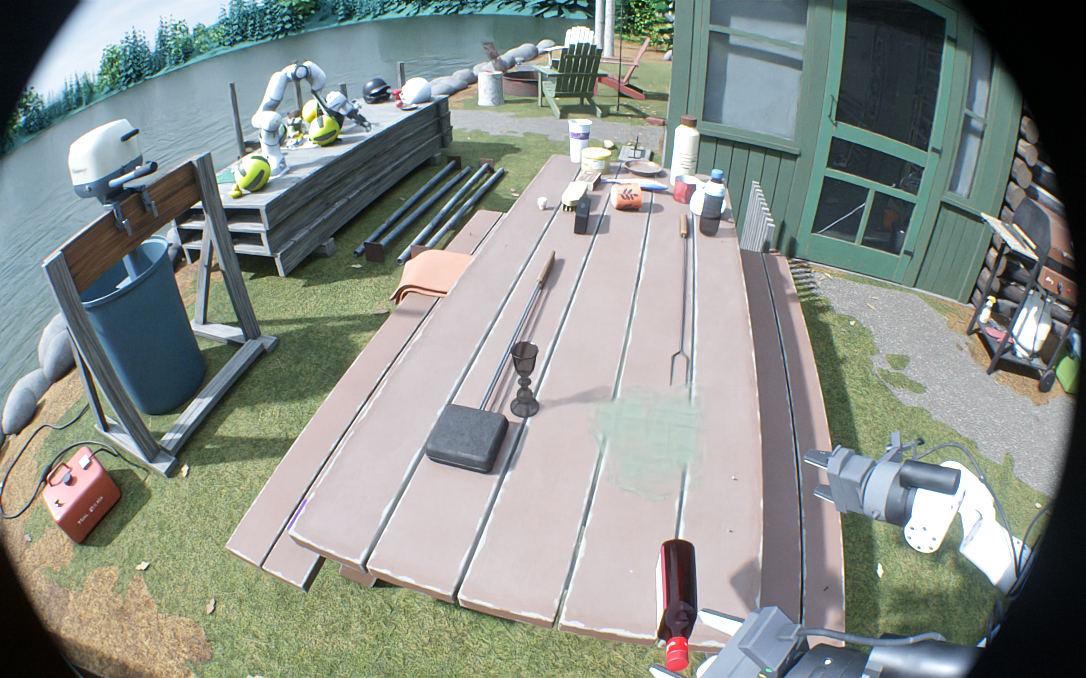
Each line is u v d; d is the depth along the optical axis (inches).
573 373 39.38
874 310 97.15
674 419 35.38
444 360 40.66
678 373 39.25
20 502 51.61
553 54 422.00
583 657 46.65
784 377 55.78
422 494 30.70
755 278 73.29
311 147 118.09
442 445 31.81
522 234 57.48
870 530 55.09
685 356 40.52
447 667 45.69
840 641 29.85
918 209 93.15
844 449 24.92
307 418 74.47
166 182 59.79
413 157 147.62
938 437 66.40
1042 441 59.83
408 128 140.82
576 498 30.45
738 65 91.20
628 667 45.31
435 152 161.68
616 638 23.76
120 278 71.54
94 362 50.62
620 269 51.45
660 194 67.78
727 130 101.20
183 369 73.83
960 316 96.26
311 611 49.74
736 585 24.90
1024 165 68.59
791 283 72.53
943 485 17.35
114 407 54.97
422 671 45.11
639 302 46.90
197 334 91.06
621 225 59.50
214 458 66.92
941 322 93.87
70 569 45.55
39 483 55.23
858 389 77.52
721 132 101.82
